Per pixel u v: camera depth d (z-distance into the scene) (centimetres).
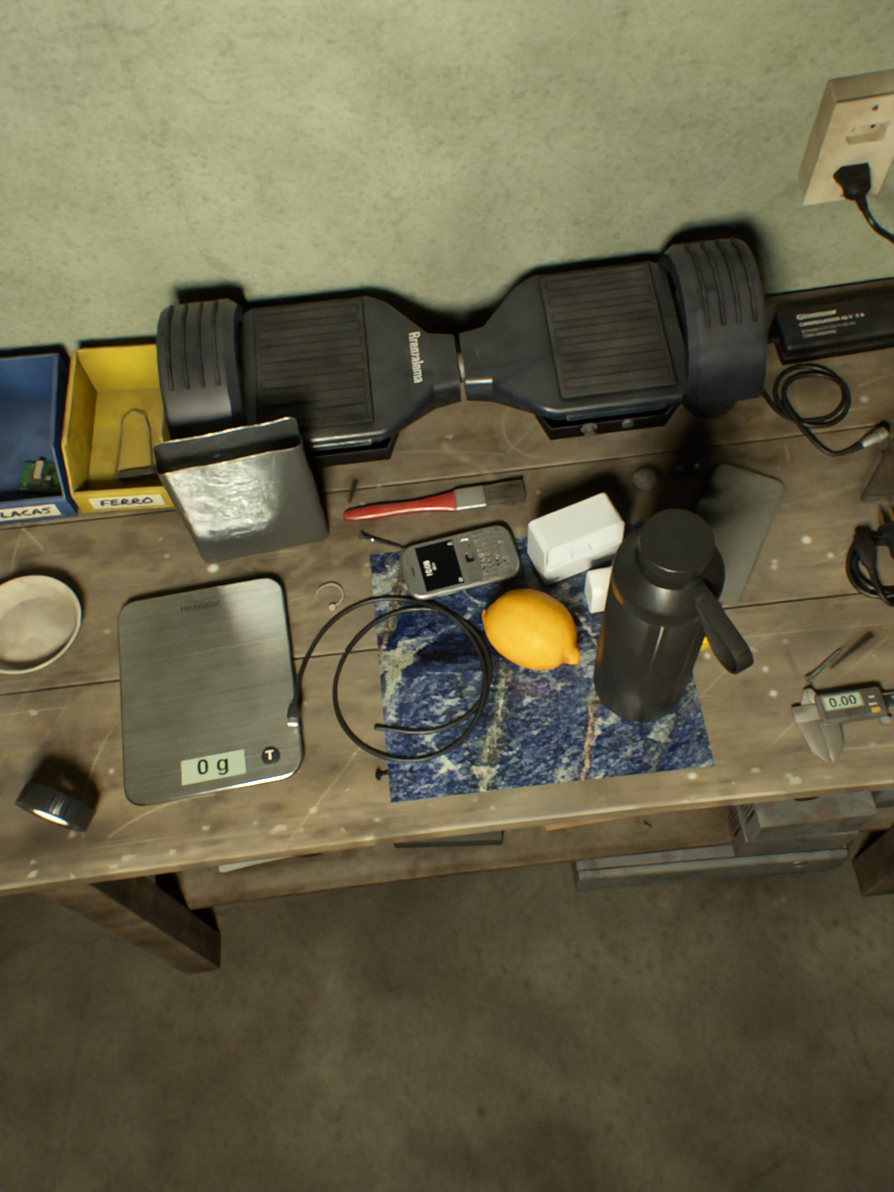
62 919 181.9
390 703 109.9
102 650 114.4
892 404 123.0
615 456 122.0
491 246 120.0
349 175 109.7
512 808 104.6
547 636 105.2
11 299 120.2
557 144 109.2
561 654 106.3
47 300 120.7
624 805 104.2
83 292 120.1
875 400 123.3
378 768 107.0
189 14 94.0
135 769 106.5
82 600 117.2
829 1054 167.4
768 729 106.9
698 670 109.9
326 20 95.5
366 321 117.8
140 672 111.1
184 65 97.9
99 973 177.8
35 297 120.2
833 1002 170.4
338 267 120.3
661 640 89.7
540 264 123.2
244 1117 167.5
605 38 99.9
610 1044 169.1
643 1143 163.3
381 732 108.7
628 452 122.1
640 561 84.8
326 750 108.2
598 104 105.7
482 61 100.4
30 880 104.1
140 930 144.8
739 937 175.1
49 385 127.1
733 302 108.6
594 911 177.8
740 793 104.2
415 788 105.9
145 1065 171.4
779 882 178.5
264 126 103.9
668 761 105.8
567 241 120.6
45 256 115.3
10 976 178.5
